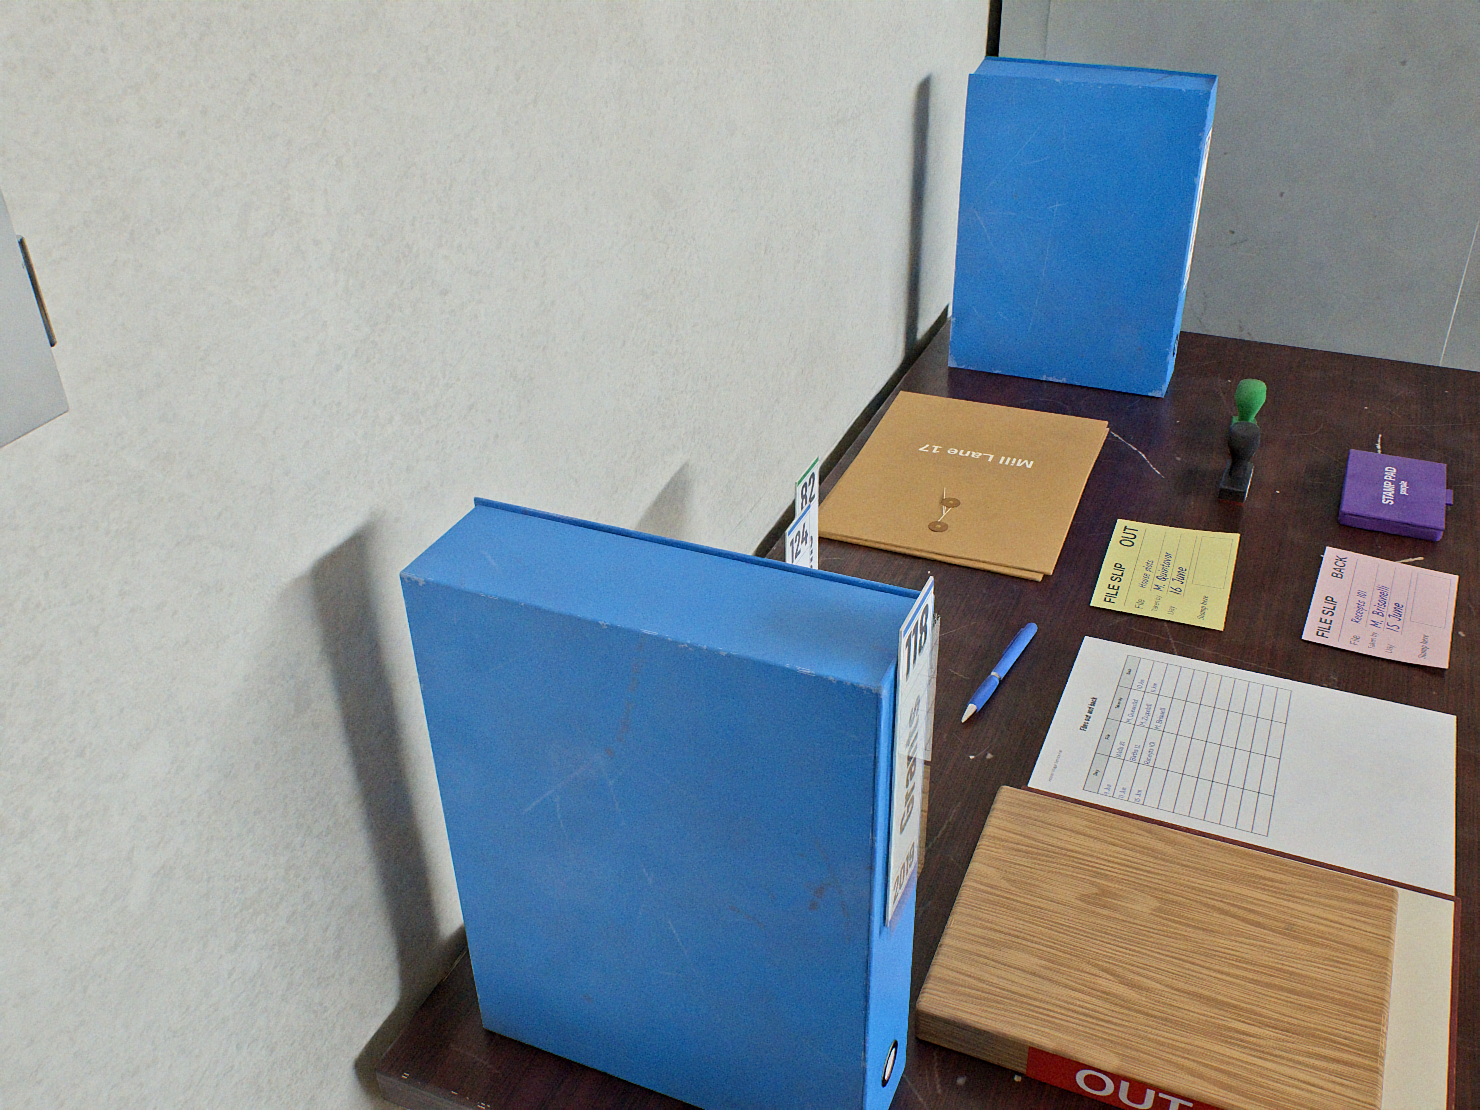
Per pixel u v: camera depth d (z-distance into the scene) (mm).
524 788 676
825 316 1301
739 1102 737
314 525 670
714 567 632
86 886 580
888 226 1427
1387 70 1482
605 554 643
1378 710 1003
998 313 1490
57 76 490
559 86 795
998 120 1387
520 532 661
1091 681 1039
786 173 1141
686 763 621
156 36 526
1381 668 1071
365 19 632
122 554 562
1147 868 840
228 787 650
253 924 688
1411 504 1244
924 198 1528
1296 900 815
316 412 655
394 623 749
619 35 846
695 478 1091
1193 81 1346
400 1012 836
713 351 1074
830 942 644
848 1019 666
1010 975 785
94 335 527
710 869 651
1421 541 1222
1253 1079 726
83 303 520
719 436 1120
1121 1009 764
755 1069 717
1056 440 1382
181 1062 658
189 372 576
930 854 915
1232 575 1181
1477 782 961
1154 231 1382
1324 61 1502
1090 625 1127
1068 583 1179
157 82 531
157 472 570
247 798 664
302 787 703
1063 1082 758
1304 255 1611
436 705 671
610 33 836
